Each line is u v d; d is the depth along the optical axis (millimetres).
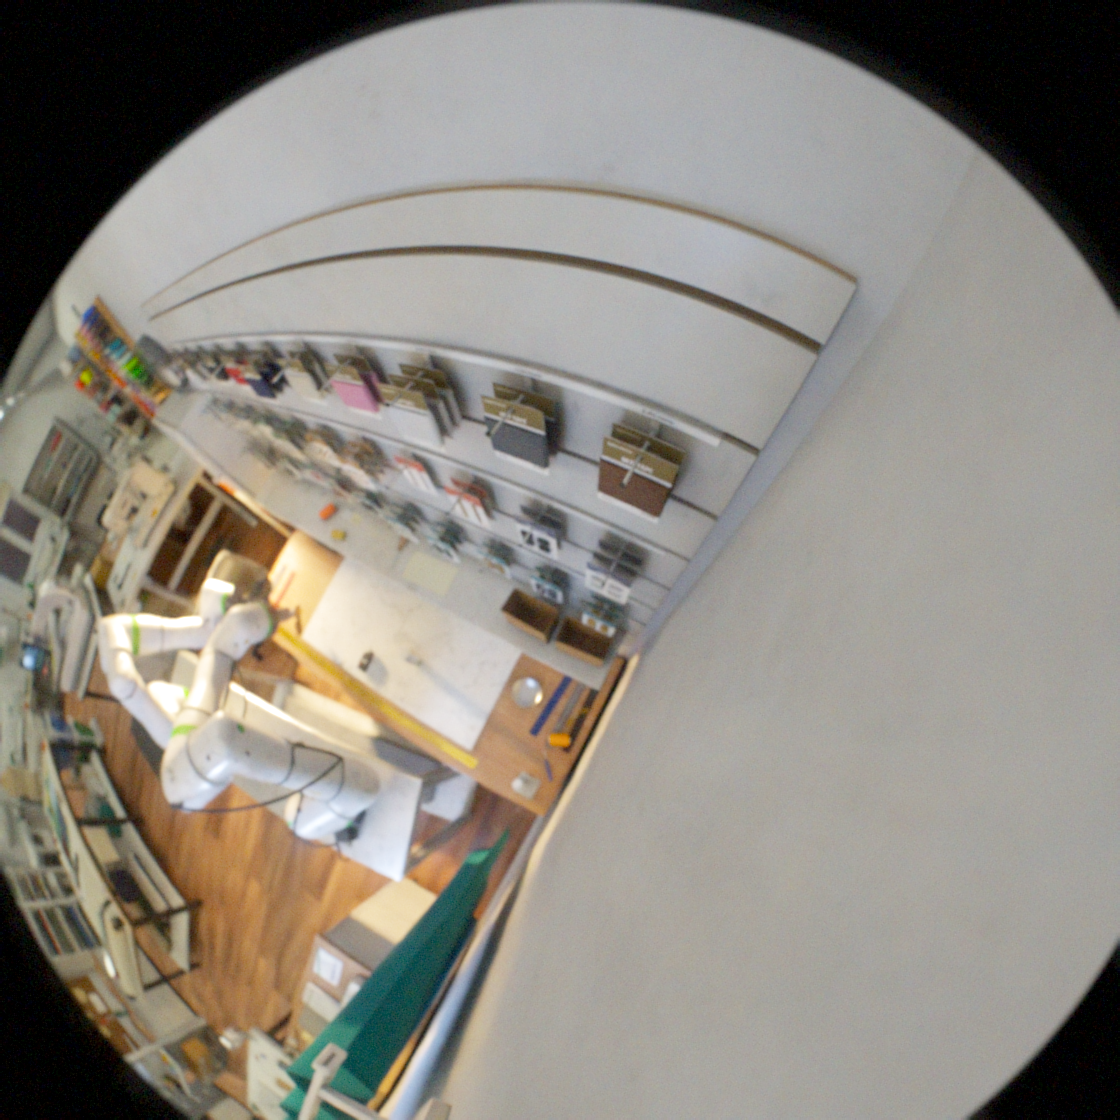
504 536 684
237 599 944
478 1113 97
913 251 74
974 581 52
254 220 138
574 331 227
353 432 535
